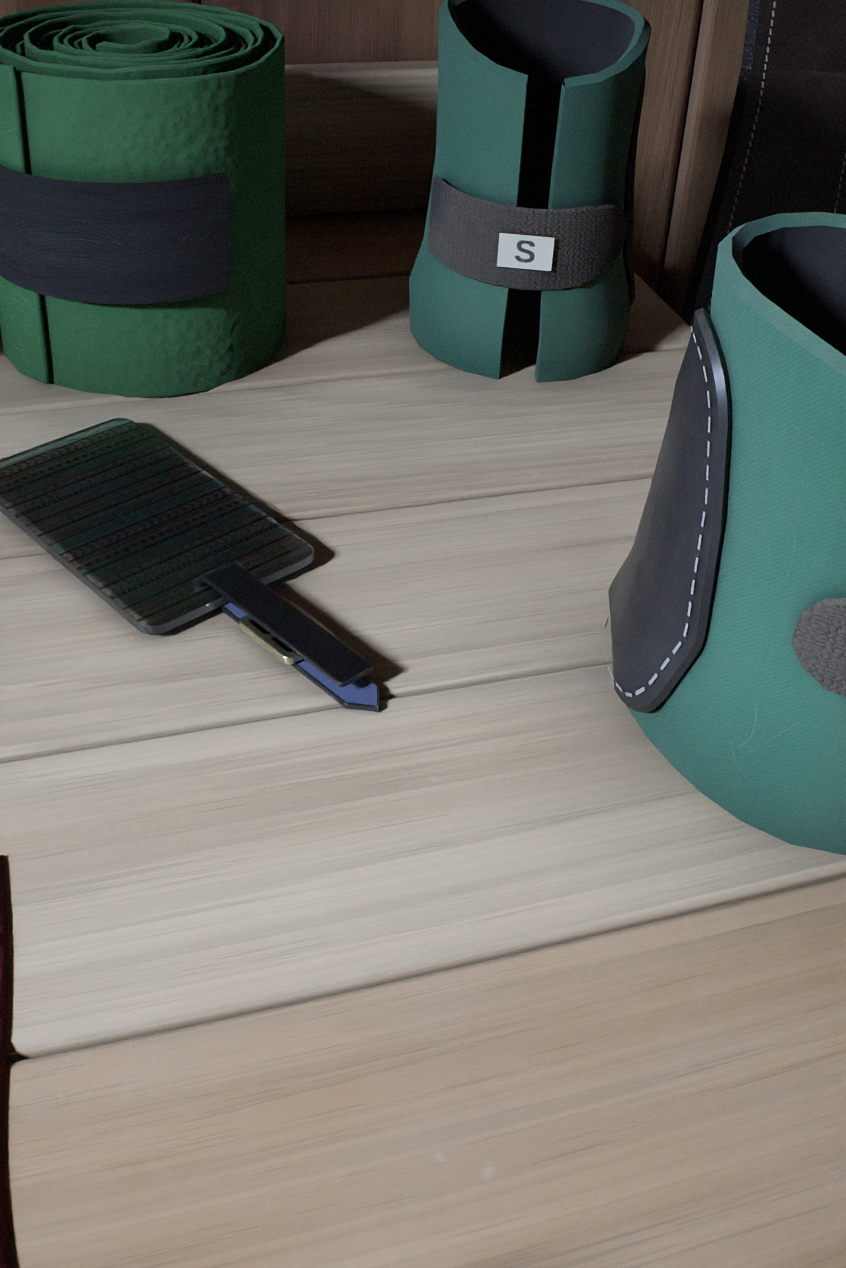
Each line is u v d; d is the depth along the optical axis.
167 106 0.430
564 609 0.404
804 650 0.306
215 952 0.295
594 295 0.511
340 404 0.495
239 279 0.482
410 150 0.636
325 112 0.612
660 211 0.726
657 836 0.332
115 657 0.372
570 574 0.419
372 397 0.501
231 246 0.473
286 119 0.608
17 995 0.281
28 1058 0.273
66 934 0.295
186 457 0.459
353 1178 0.254
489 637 0.391
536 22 0.524
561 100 0.461
